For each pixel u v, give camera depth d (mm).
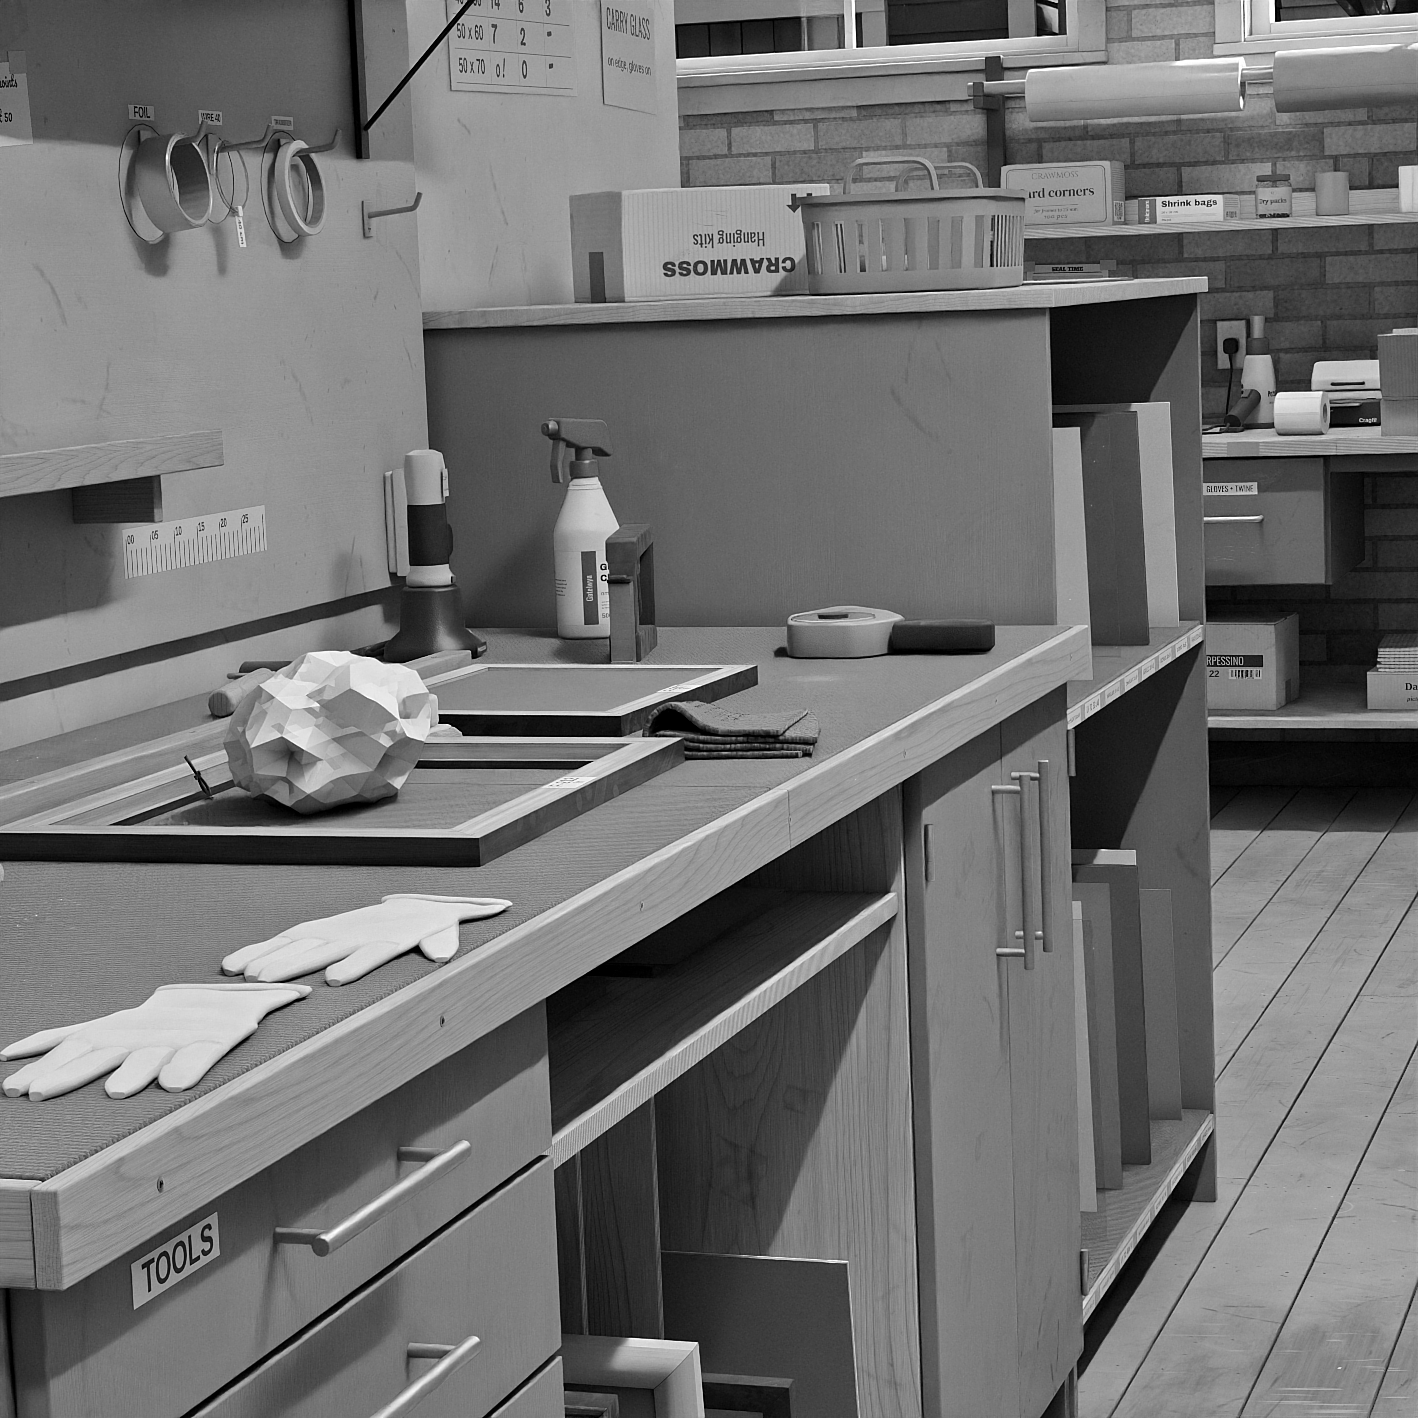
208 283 3231
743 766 2622
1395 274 7878
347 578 3540
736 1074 3058
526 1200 2054
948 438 3589
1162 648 4214
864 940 3002
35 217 2916
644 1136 2887
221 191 3209
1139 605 4190
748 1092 3057
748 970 2677
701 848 2310
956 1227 3097
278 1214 1720
